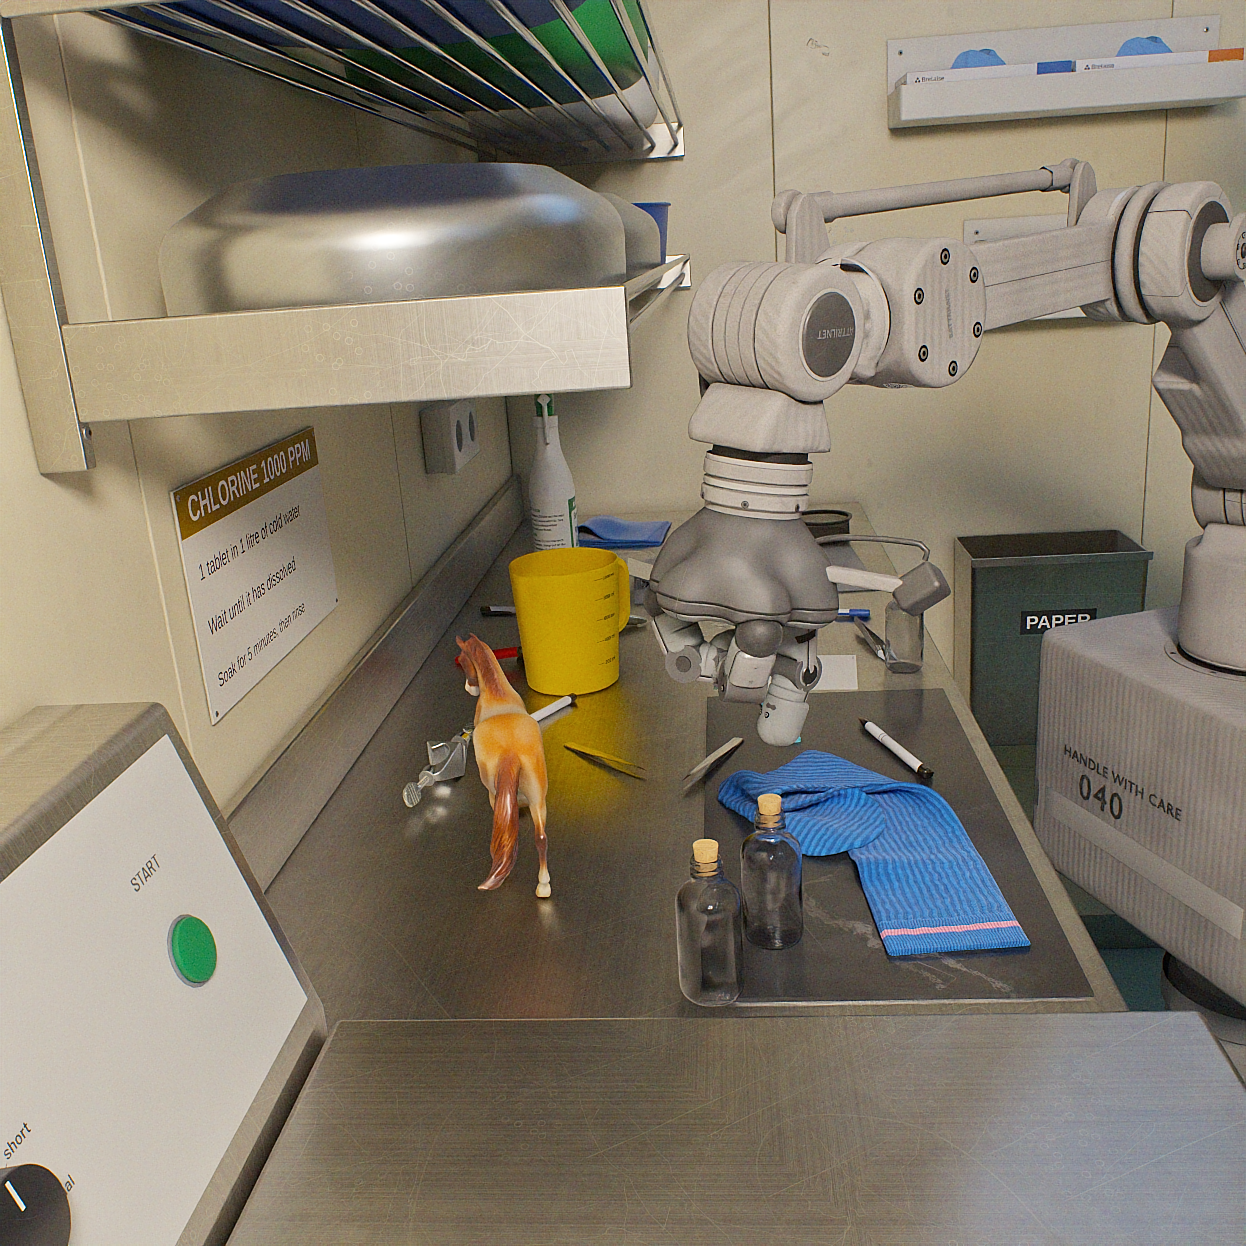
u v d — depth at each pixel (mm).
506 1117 595
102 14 680
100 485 724
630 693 1262
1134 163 1882
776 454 636
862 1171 544
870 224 1941
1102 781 1265
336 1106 611
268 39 825
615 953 799
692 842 940
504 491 1959
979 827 924
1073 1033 626
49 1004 483
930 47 1851
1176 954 1194
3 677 619
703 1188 541
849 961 766
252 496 948
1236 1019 1267
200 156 882
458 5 761
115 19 695
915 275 651
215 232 655
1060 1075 596
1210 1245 490
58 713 626
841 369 634
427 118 1300
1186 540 2056
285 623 1007
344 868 938
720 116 1909
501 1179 555
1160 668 1195
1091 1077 593
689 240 1971
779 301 601
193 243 666
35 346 635
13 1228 406
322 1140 588
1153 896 1213
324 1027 685
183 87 858
